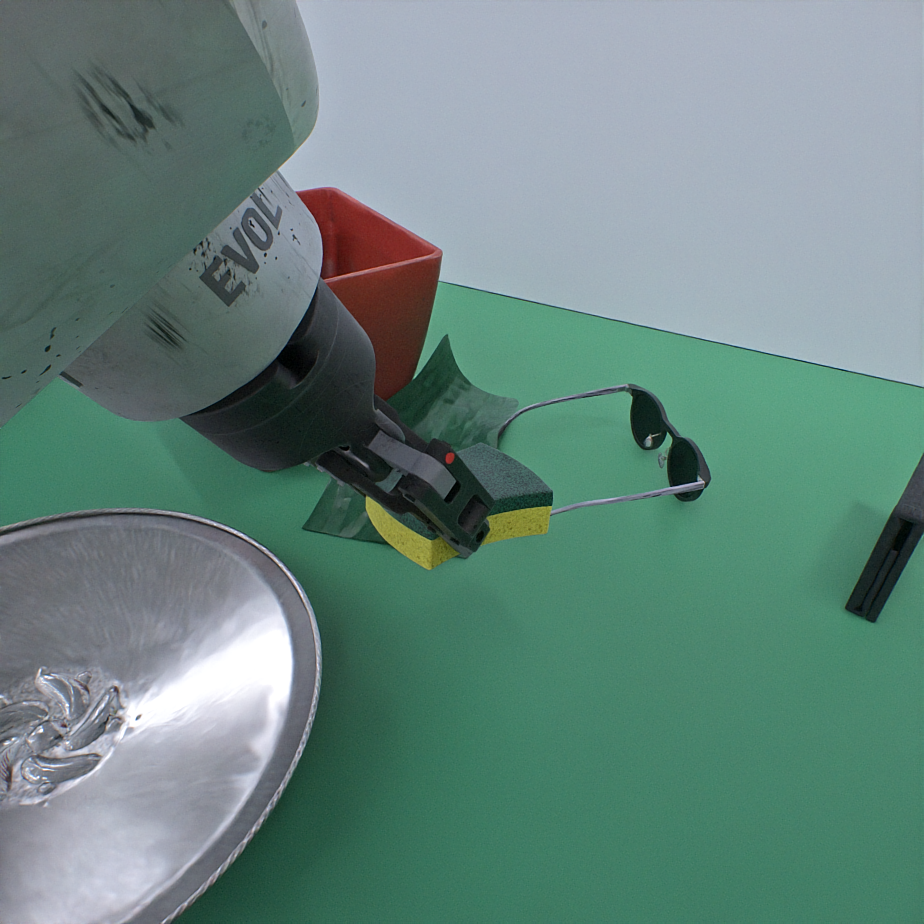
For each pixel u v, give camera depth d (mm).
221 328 213
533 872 358
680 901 350
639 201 755
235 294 211
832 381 737
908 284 688
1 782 374
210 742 379
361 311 534
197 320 208
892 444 652
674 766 404
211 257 201
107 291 106
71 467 604
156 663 429
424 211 873
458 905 346
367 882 353
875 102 626
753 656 464
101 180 90
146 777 370
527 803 386
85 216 92
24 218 87
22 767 385
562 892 352
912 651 470
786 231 709
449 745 411
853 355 744
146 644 439
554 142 762
